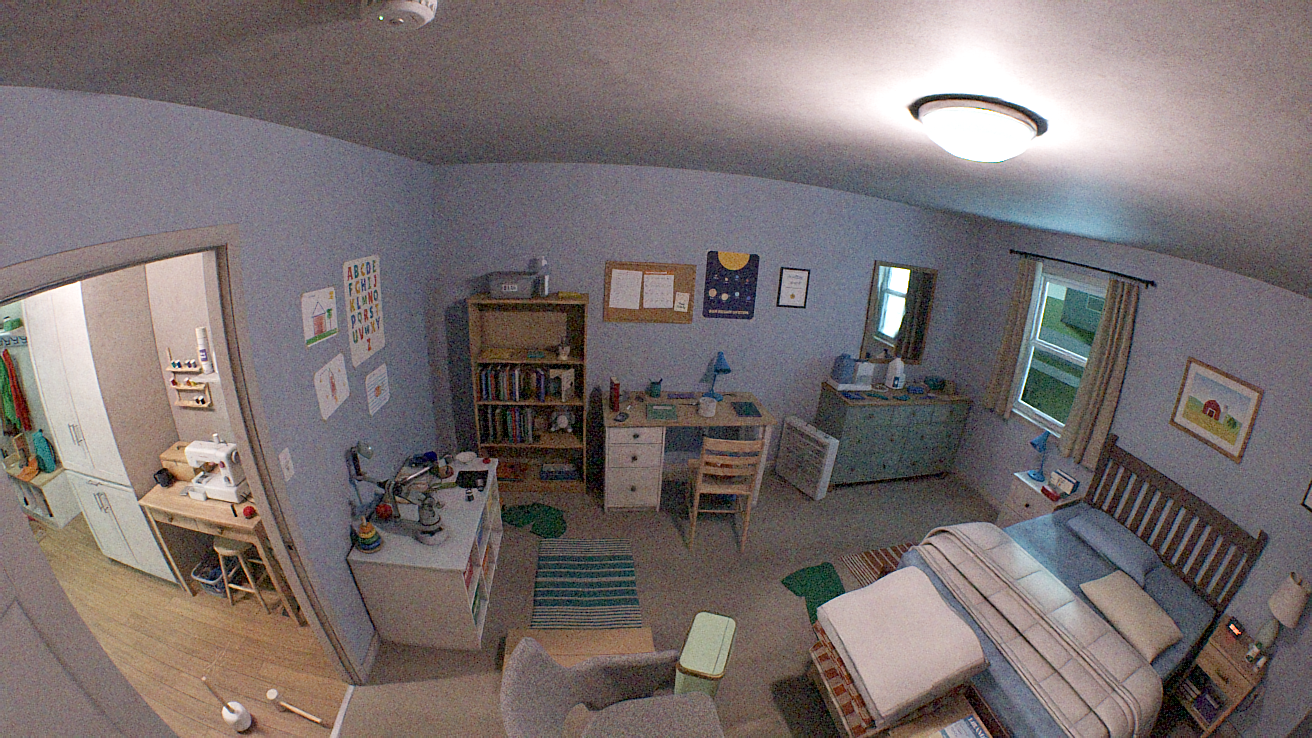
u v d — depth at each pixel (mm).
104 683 342
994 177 1493
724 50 816
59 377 1184
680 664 1545
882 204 3314
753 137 1733
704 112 1395
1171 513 1528
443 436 3448
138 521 1548
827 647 1514
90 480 1398
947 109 826
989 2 379
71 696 234
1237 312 1115
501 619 2242
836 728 1623
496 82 1075
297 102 948
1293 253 412
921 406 3449
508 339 3326
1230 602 918
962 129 827
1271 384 875
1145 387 1872
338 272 1741
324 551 1564
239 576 2024
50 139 281
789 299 3485
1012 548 1825
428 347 3079
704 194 3160
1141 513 1773
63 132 310
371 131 1522
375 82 933
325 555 1567
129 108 480
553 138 2011
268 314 1250
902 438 3530
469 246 3086
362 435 2031
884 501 3493
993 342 3423
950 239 3478
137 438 1559
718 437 3834
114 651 1103
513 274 3000
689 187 3132
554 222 3109
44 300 1031
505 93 1194
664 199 3143
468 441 3585
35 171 268
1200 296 1392
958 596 1667
